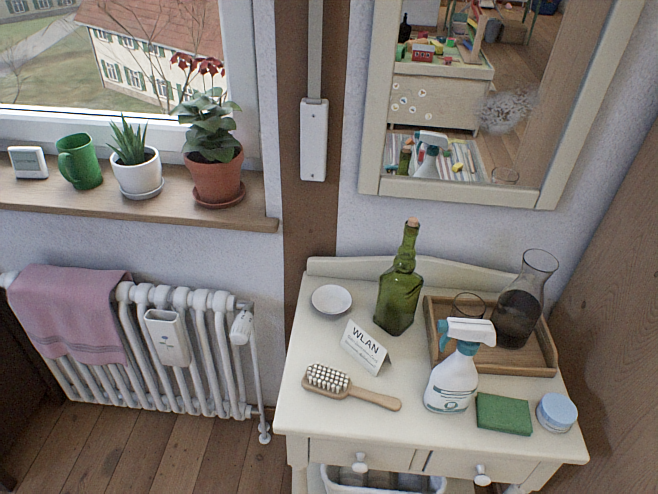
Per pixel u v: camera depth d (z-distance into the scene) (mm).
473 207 960
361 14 735
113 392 1371
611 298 871
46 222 1105
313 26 730
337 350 920
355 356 902
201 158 1004
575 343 992
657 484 694
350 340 906
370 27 747
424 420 807
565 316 1049
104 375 1309
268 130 888
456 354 732
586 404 923
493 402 818
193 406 1397
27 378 1432
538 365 902
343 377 838
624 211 853
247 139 1104
